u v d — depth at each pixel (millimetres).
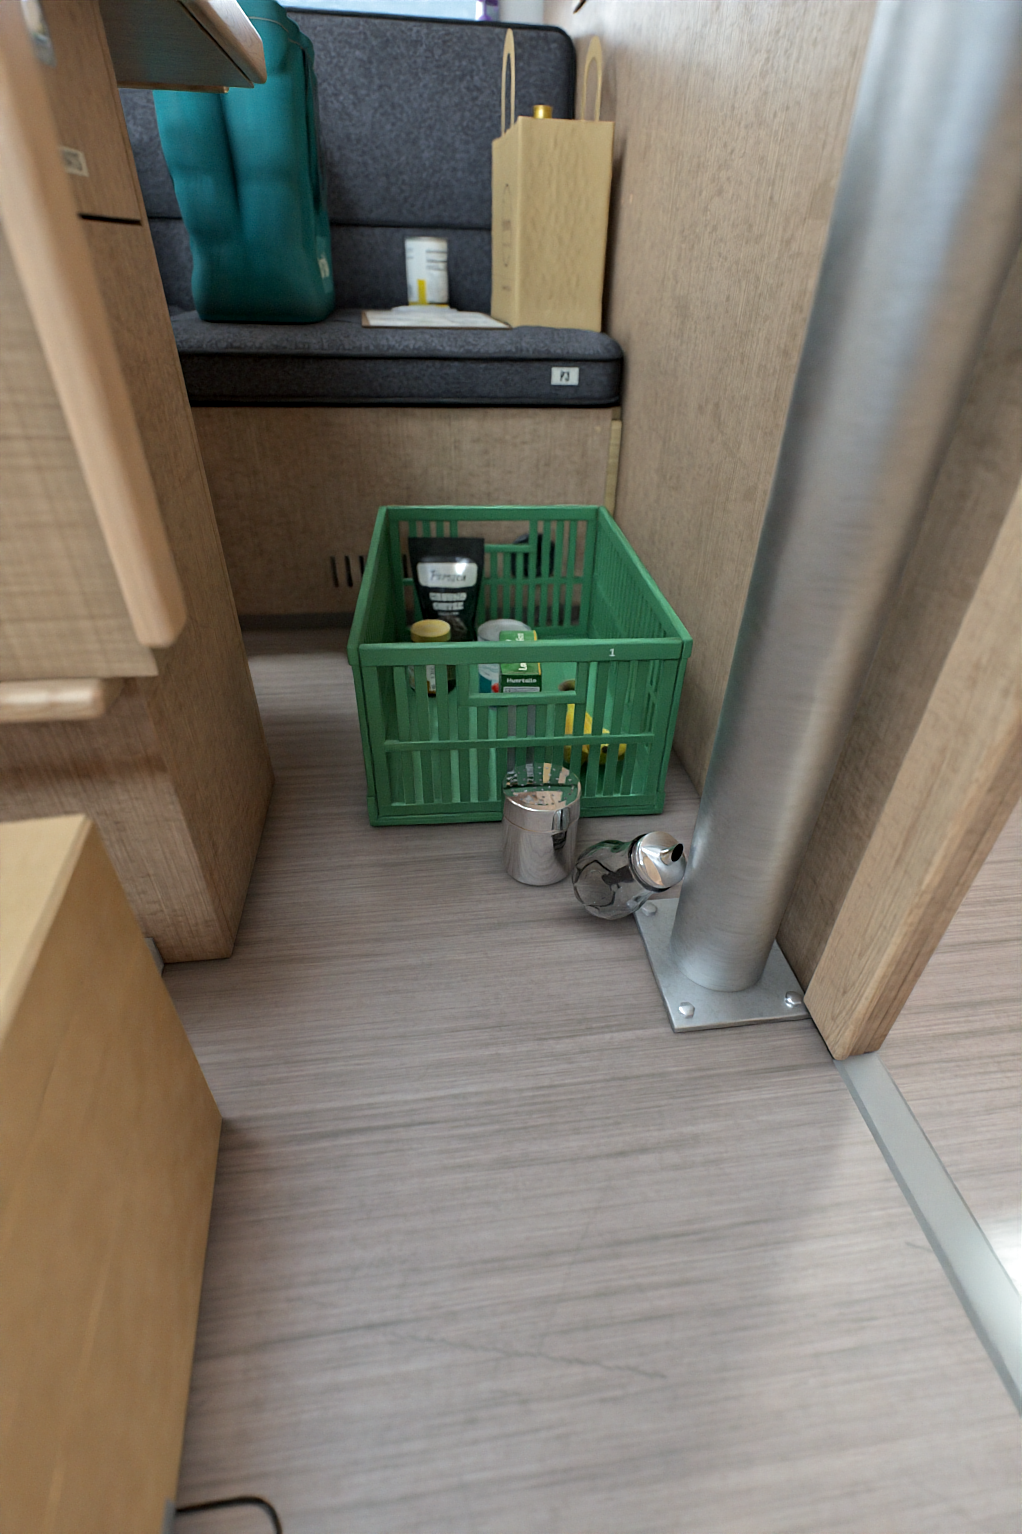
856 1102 569
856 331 353
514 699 739
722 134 722
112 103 504
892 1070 593
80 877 346
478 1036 609
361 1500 381
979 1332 447
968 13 283
